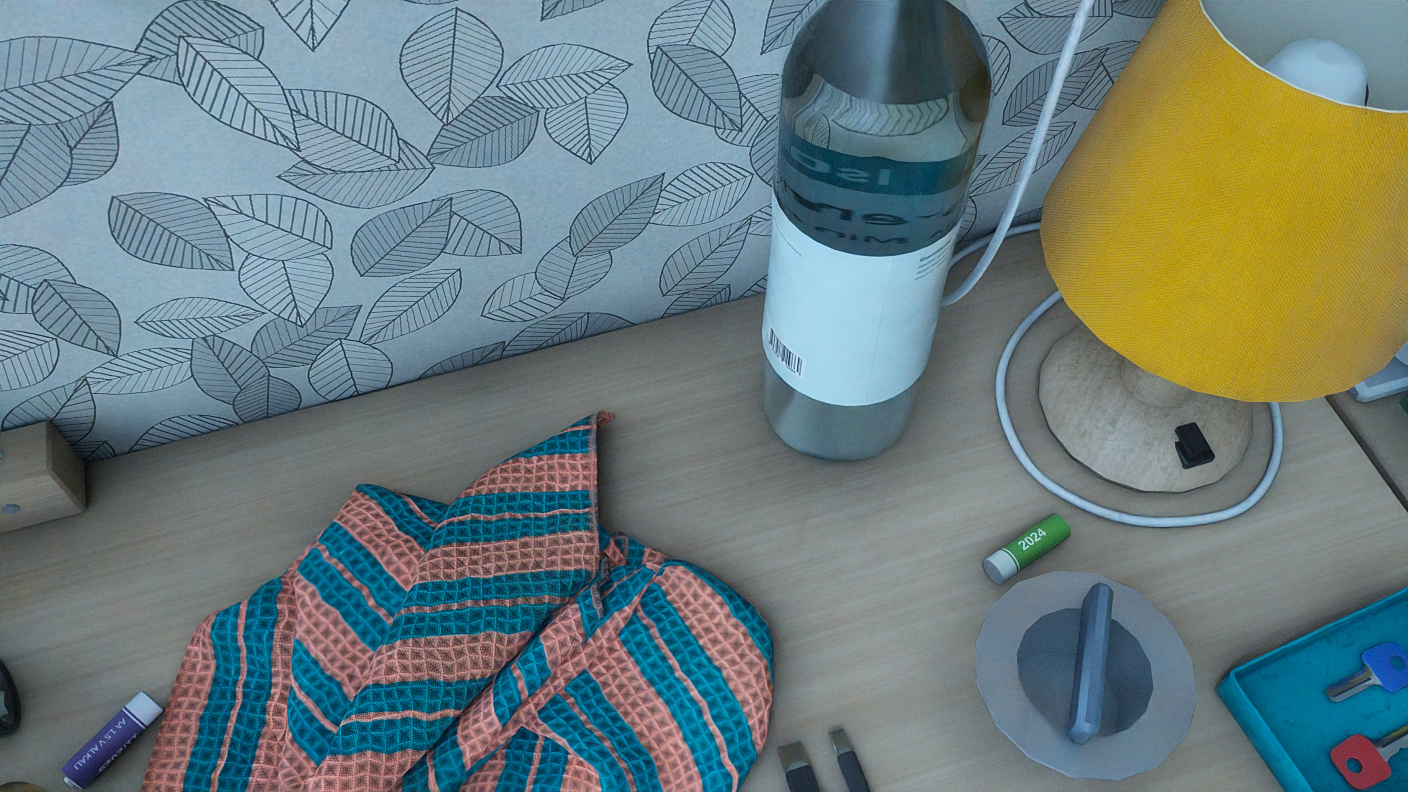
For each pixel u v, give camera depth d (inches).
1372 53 21.52
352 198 22.88
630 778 21.80
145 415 26.01
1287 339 19.87
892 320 22.19
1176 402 25.89
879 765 22.84
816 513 25.81
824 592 24.80
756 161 25.48
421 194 23.34
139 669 23.94
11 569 25.15
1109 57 26.24
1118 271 20.79
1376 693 23.45
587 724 22.19
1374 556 25.20
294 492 26.14
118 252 22.19
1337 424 27.00
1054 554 25.26
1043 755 21.00
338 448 26.75
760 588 24.86
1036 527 25.04
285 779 21.96
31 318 22.82
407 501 25.17
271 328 25.05
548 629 22.44
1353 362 20.52
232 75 19.94
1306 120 17.24
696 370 27.87
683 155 24.67
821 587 24.87
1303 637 23.30
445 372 27.99
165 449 26.75
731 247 27.52
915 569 25.08
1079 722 20.55
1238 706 22.97
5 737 23.19
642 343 28.30
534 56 21.52
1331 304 19.32
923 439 26.82
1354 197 17.80
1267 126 17.59
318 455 26.65
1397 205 17.94
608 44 21.81
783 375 24.56
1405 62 21.09
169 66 19.45
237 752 22.92
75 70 18.99
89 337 23.68
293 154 21.62
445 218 24.04
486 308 26.62
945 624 24.41
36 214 20.96
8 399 24.36
